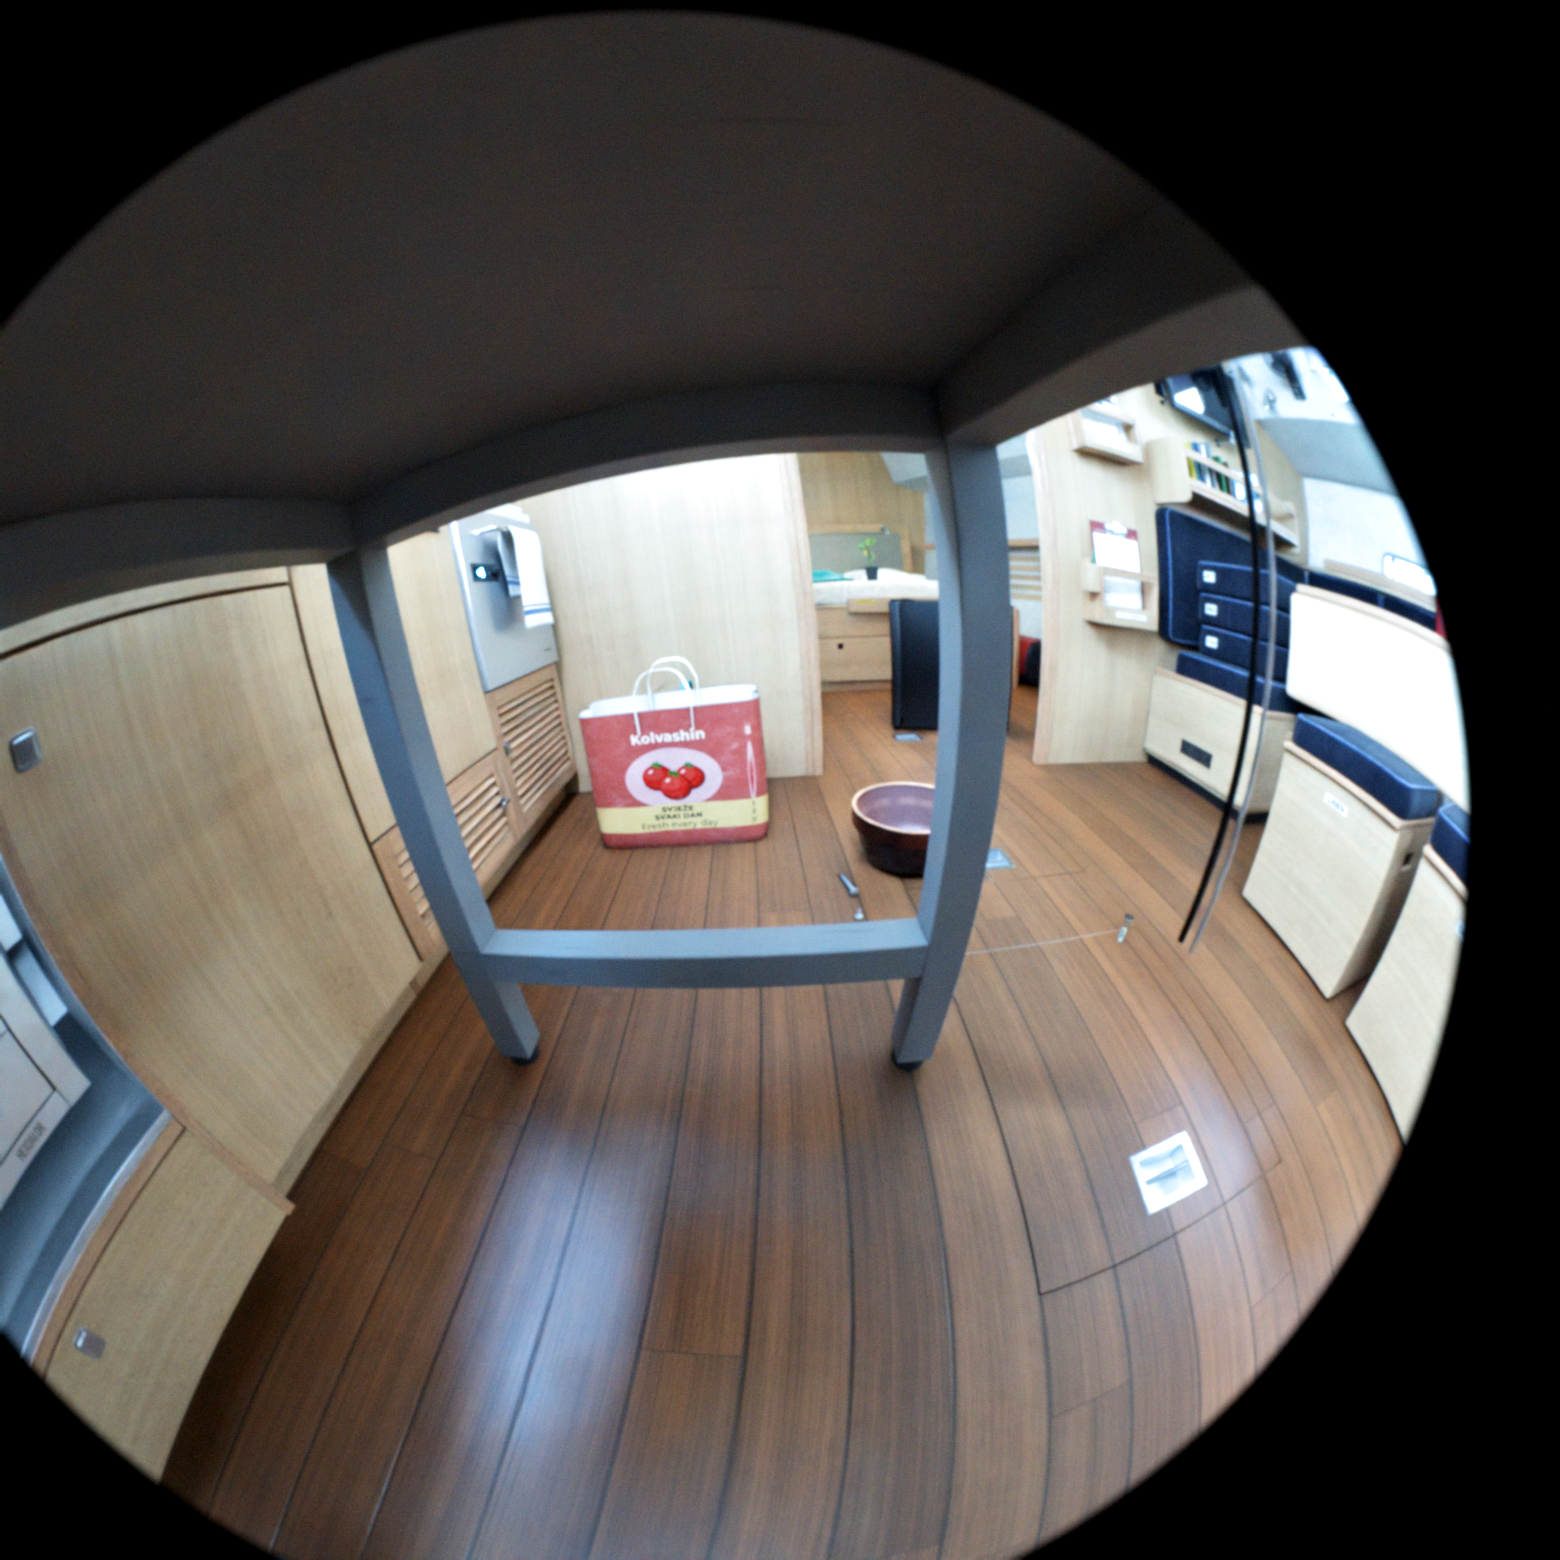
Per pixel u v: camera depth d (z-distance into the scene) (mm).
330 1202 428
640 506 1188
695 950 501
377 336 122
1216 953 461
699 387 256
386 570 393
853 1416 180
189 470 148
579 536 1251
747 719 1019
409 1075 638
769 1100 542
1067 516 920
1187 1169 235
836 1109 508
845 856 1022
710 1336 291
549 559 1294
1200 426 509
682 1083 589
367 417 197
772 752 1459
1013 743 1482
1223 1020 357
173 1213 207
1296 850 350
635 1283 354
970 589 291
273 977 461
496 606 1032
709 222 85
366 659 400
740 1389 234
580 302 139
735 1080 580
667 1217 422
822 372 227
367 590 371
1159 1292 131
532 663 1226
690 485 1139
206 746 389
